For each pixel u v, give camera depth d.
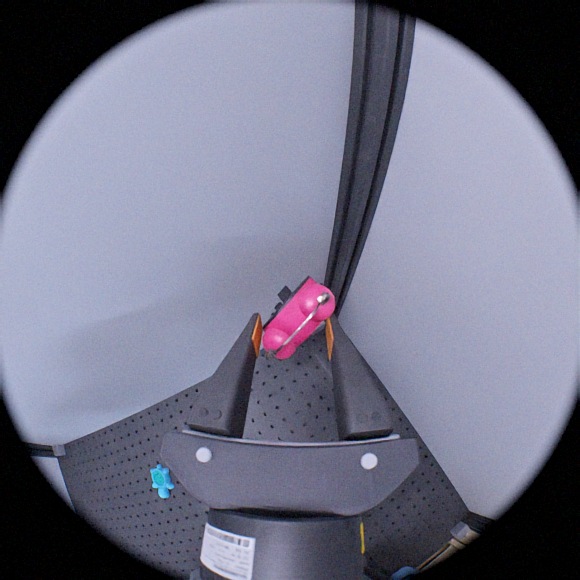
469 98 0.060
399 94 0.092
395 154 0.136
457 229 0.123
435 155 0.107
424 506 0.217
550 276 0.065
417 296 0.195
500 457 0.123
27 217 0.053
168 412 0.335
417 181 0.134
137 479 0.252
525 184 0.061
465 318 0.147
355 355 0.107
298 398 0.353
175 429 0.318
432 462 0.264
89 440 0.276
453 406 0.194
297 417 0.335
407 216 0.162
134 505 0.216
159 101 0.064
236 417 0.085
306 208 0.185
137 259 0.128
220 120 0.091
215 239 0.158
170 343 0.226
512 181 0.068
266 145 0.118
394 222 0.179
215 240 0.159
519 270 0.087
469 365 0.157
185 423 0.329
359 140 0.135
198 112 0.081
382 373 0.341
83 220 0.083
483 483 0.150
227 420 0.077
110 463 0.259
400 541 0.182
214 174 0.117
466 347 0.155
